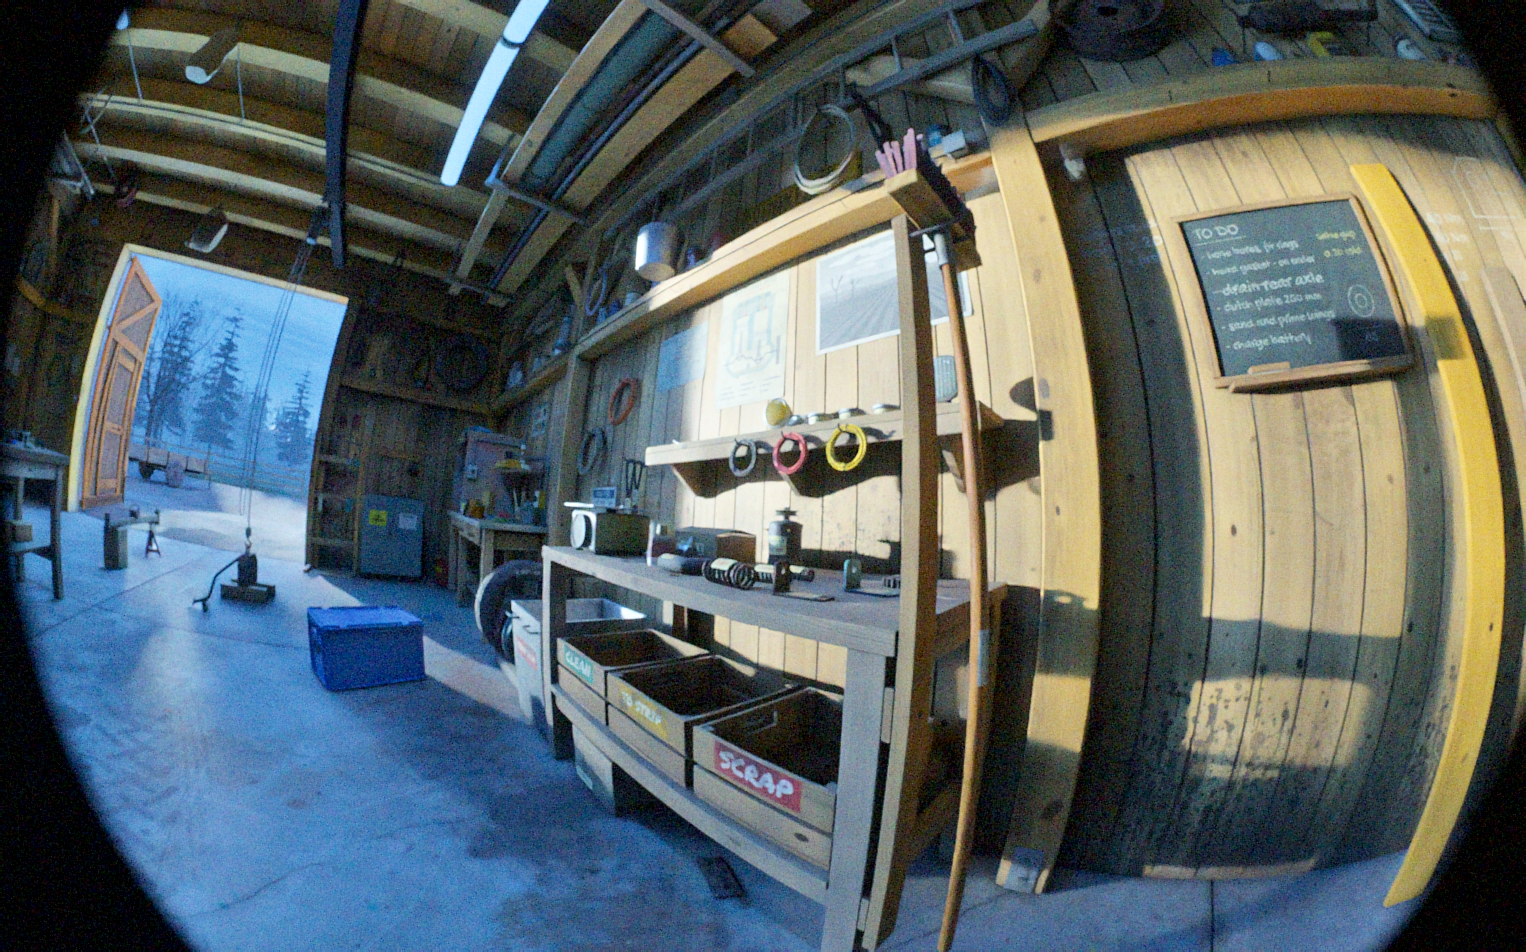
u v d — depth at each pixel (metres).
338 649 1.285
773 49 1.925
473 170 2.838
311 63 1.126
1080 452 0.893
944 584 1.066
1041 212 1.013
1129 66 0.919
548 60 1.831
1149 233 0.916
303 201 2.513
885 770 0.578
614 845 0.911
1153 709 0.743
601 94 1.829
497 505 3.690
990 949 0.512
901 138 1.544
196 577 1.402
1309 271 0.589
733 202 2.236
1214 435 0.776
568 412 2.932
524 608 1.826
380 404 4.013
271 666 1.085
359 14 1.010
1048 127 1.008
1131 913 0.469
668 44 2.039
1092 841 0.717
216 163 1.315
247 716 0.673
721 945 0.586
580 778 1.241
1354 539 0.473
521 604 1.819
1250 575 0.660
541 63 2.020
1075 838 0.750
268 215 2.300
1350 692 0.381
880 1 1.478
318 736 0.848
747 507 1.771
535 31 1.608
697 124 2.346
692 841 0.992
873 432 1.180
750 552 1.494
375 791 0.752
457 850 0.679
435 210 3.257
